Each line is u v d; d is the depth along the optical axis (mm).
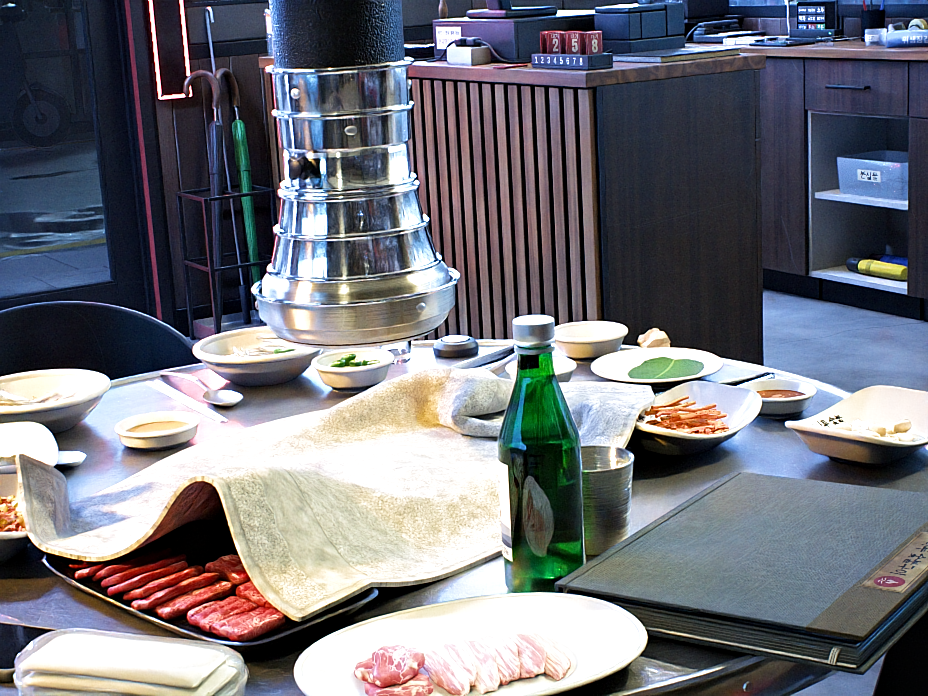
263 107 5441
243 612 1214
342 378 1861
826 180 5350
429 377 1709
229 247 5461
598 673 1057
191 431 1704
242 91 5389
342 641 1142
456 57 4202
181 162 5318
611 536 1323
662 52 3967
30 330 2482
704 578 1183
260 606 1234
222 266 5223
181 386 1954
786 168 5376
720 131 3922
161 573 1285
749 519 1303
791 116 5313
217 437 1687
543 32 3903
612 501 1313
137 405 1879
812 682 1150
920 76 4813
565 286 3923
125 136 5316
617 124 3755
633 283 3861
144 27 5173
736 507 1335
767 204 5486
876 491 1347
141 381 1990
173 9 5192
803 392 1715
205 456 1625
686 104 3852
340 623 1220
